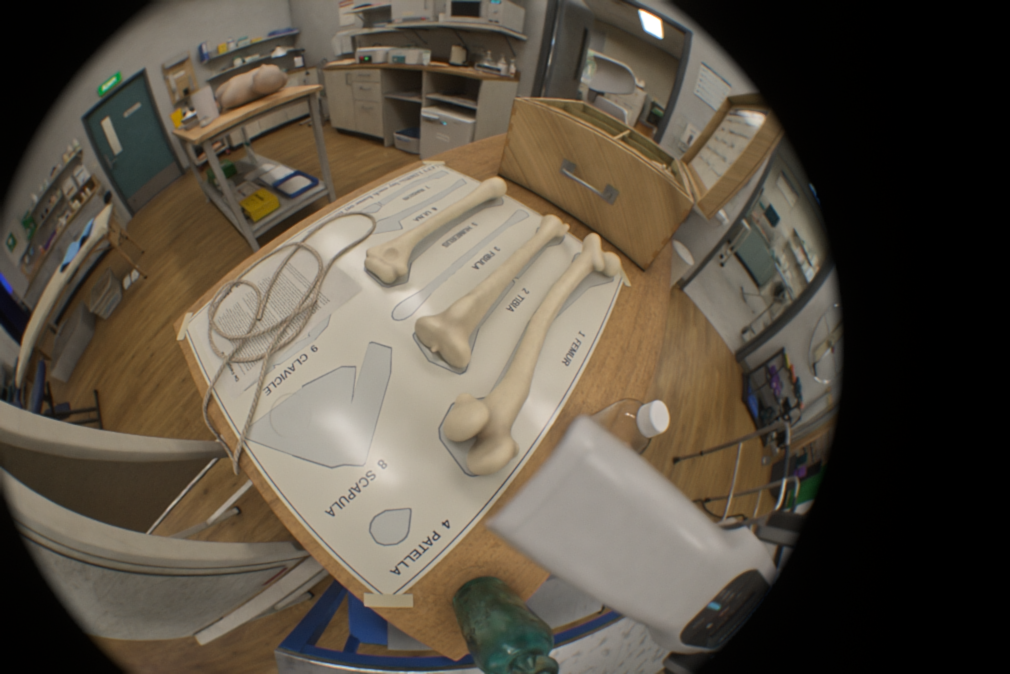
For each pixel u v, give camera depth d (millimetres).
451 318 290
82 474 100
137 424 996
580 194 425
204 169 2419
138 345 1227
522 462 273
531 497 59
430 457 278
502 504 253
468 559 226
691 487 828
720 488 760
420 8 857
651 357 331
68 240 1081
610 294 384
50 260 891
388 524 245
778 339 631
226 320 354
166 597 104
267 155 2317
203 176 2295
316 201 1764
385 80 1568
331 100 2040
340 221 447
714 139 213
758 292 1767
